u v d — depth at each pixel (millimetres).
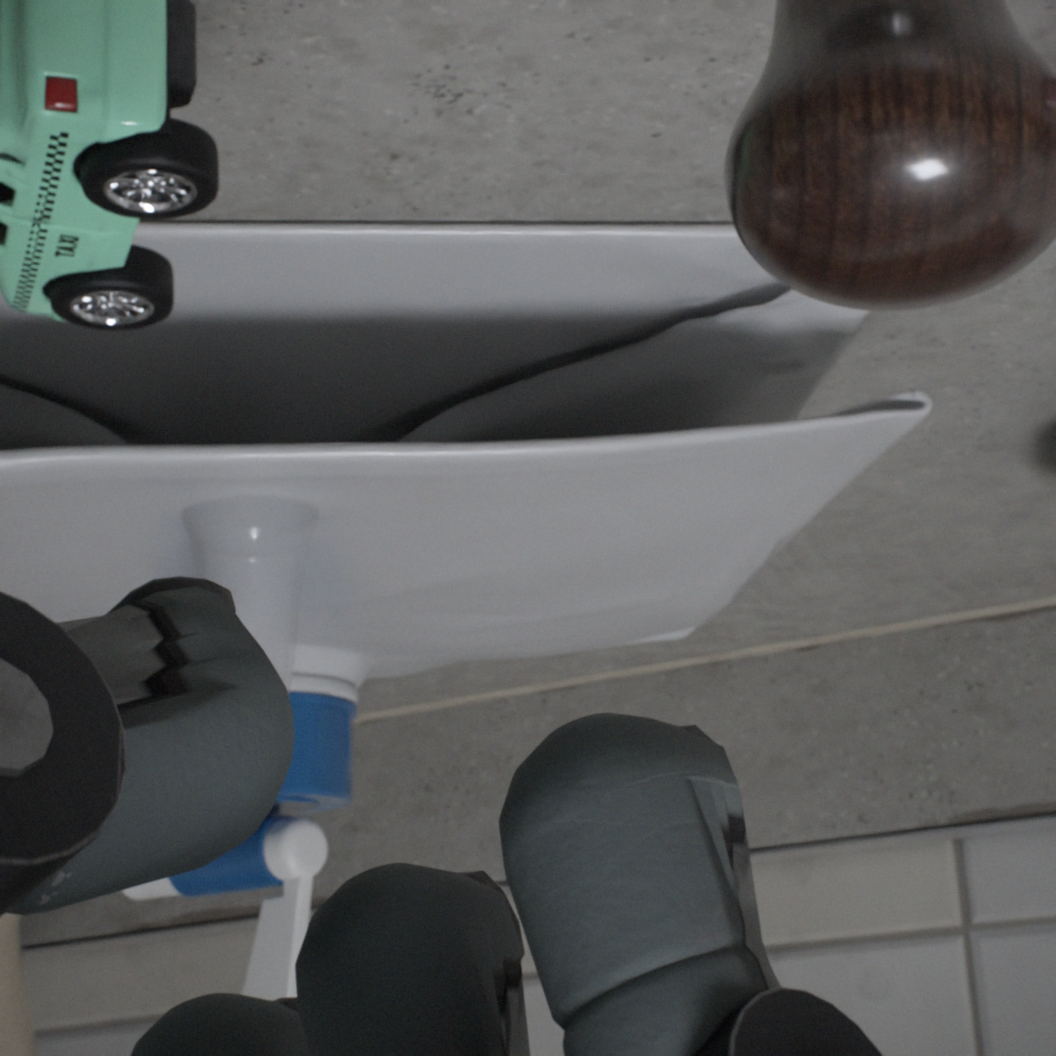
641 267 494
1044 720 767
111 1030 934
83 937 928
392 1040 134
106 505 490
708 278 500
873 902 800
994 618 783
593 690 848
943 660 788
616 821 124
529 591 590
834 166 269
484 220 479
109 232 372
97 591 569
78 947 934
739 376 535
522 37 410
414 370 545
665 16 405
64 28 344
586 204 474
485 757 862
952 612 787
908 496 665
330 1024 137
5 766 119
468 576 566
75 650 127
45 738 122
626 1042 120
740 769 813
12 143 351
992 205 270
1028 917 774
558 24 406
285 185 460
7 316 506
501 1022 137
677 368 532
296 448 461
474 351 536
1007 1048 767
